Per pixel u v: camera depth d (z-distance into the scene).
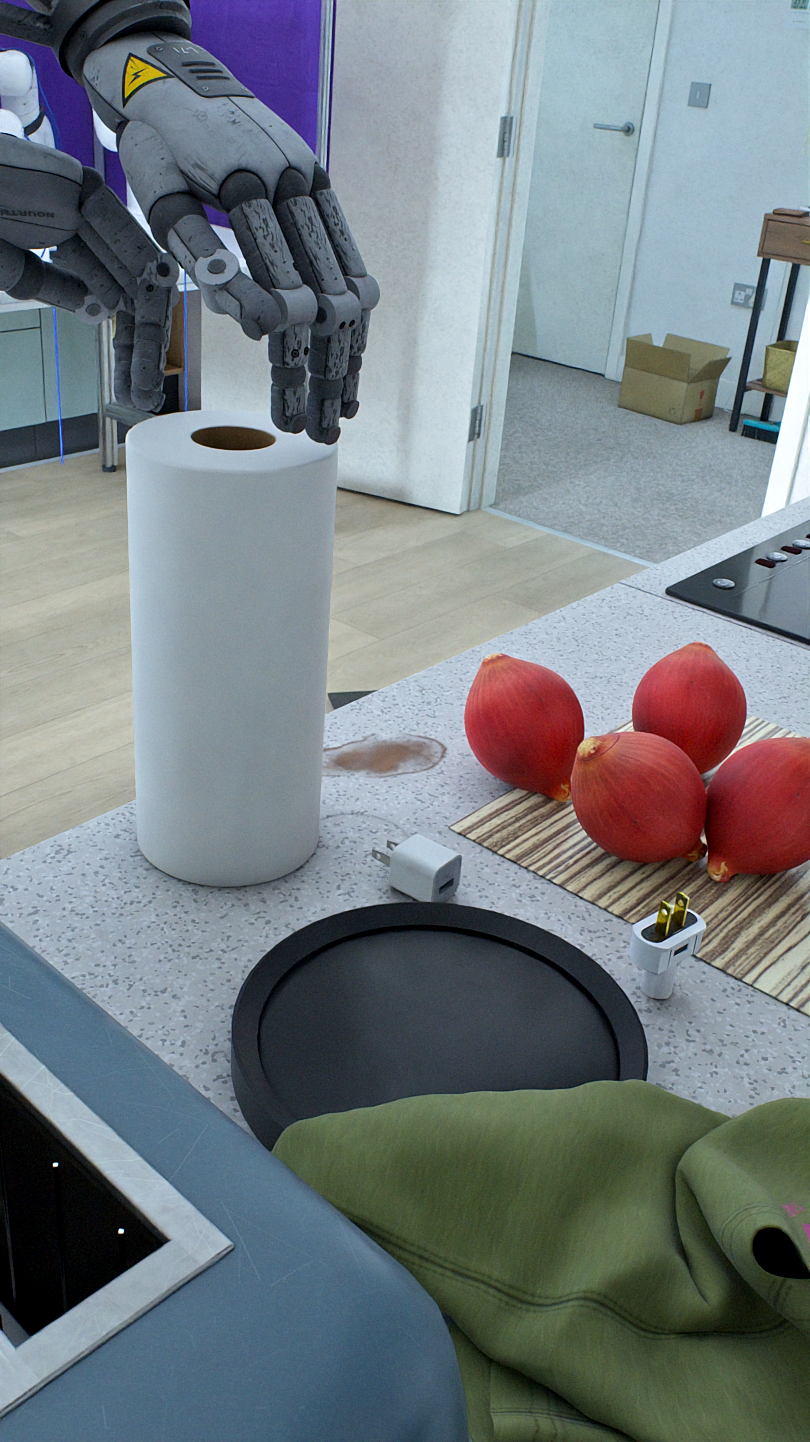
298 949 0.611
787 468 3.284
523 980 0.607
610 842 0.701
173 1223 0.259
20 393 3.896
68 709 2.723
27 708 2.714
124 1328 0.239
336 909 0.671
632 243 5.444
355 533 3.778
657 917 0.610
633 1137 0.504
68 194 0.601
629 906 0.690
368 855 0.717
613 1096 0.519
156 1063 0.302
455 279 3.667
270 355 0.555
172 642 0.618
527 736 0.747
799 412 3.217
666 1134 0.513
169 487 0.581
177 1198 0.264
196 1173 0.272
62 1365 0.231
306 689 0.647
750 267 5.165
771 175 4.995
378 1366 0.237
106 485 3.986
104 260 0.639
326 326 0.560
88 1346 0.234
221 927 0.651
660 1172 0.498
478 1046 0.565
